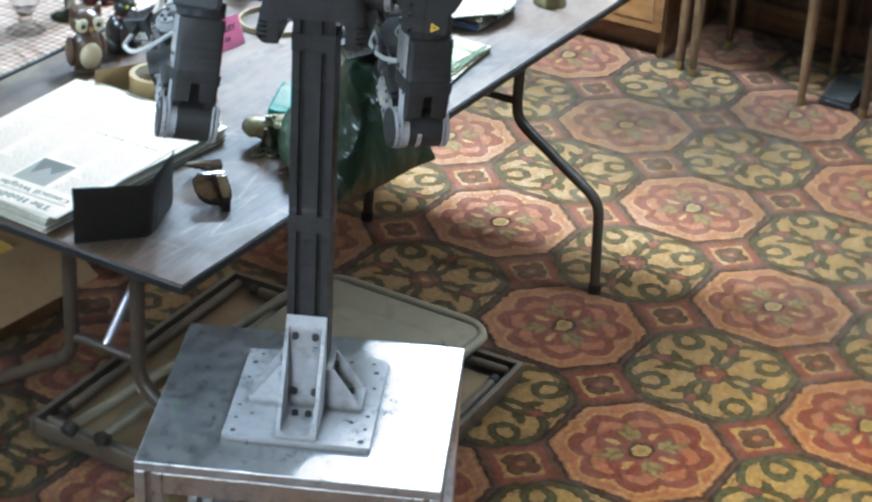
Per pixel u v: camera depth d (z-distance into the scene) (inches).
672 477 144.01
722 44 221.48
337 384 114.27
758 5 225.09
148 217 111.01
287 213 115.14
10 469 140.39
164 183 112.17
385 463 111.15
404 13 102.22
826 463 146.64
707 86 210.31
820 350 161.58
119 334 158.00
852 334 164.23
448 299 165.98
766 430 150.32
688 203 184.74
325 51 104.31
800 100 206.65
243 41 137.98
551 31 143.24
